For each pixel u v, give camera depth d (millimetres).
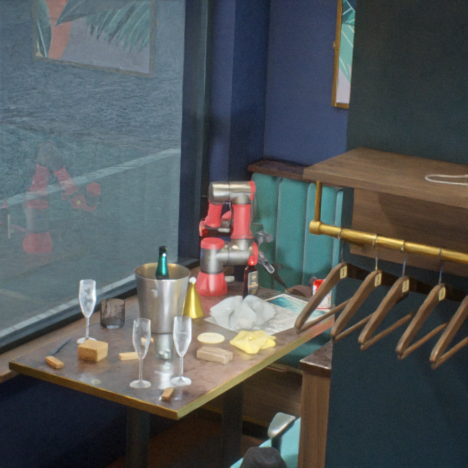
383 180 3019
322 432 3728
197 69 5677
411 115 3255
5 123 4666
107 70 5125
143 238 5554
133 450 4578
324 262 5826
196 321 4900
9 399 4755
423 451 3444
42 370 4393
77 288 5215
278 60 5887
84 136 5075
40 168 4880
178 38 5508
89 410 5205
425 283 3167
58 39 4834
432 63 3196
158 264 4753
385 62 3260
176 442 5624
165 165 5598
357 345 3478
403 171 3111
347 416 3542
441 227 3257
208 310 5019
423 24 3187
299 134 5913
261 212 5935
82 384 4308
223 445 5184
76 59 4946
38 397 4902
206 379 4380
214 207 5226
